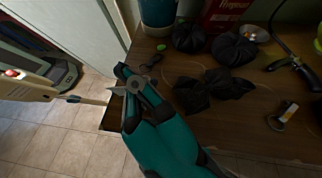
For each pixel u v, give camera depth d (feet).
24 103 3.143
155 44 0.724
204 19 0.652
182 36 0.590
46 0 0.990
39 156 2.456
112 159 2.396
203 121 0.462
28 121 2.871
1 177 2.272
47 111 3.002
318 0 0.660
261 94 0.519
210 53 0.669
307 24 0.803
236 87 0.432
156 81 0.237
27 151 2.512
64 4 1.006
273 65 0.552
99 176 2.249
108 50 1.725
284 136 0.424
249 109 0.484
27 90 0.889
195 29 0.636
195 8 0.827
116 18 1.029
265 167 2.252
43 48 4.055
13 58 2.045
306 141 0.413
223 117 0.469
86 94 3.248
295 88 0.531
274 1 0.703
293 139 0.418
